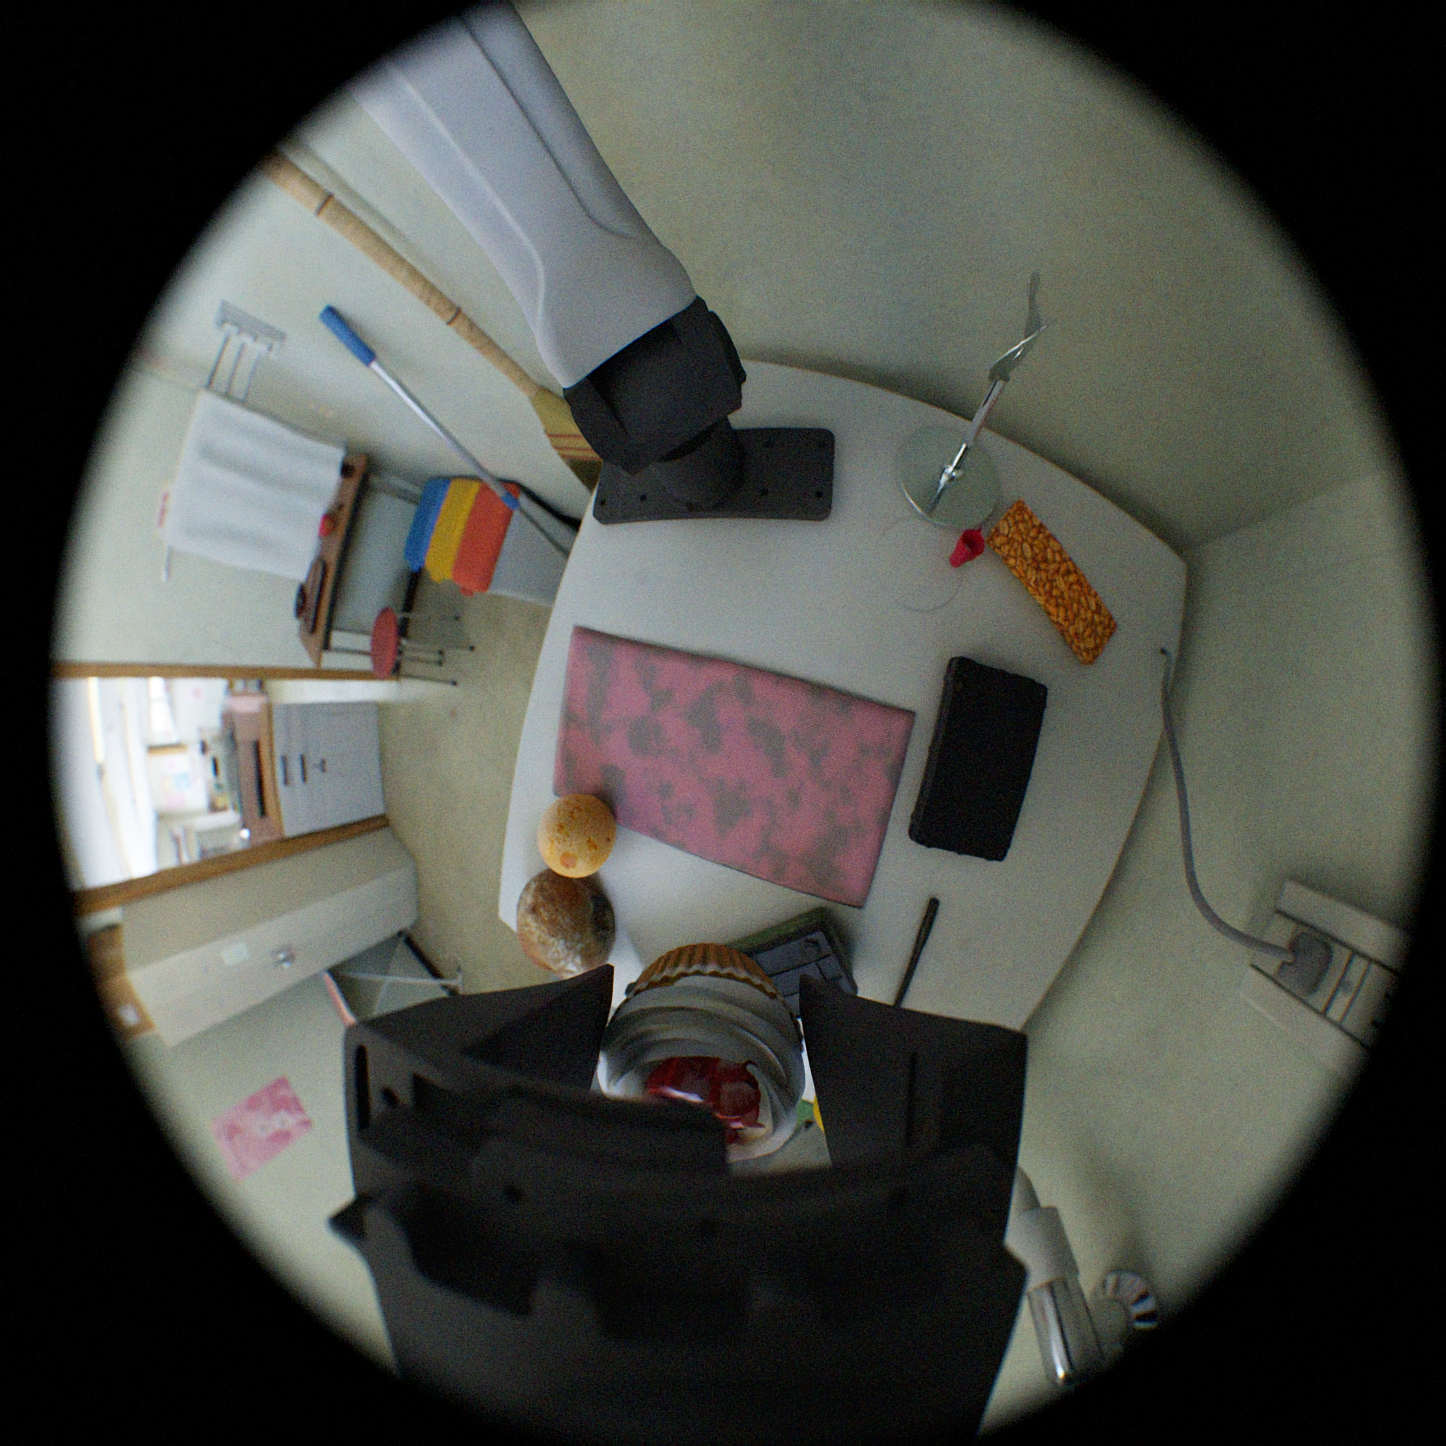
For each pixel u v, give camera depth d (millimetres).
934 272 132
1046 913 205
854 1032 64
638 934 279
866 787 232
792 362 272
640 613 266
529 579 1102
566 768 283
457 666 1494
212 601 484
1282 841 67
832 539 234
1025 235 79
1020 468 199
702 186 114
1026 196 58
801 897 247
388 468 1036
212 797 1708
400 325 232
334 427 578
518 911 249
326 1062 723
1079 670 197
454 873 1579
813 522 236
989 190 66
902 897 231
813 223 129
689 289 88
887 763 229
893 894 233
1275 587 87
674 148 87
